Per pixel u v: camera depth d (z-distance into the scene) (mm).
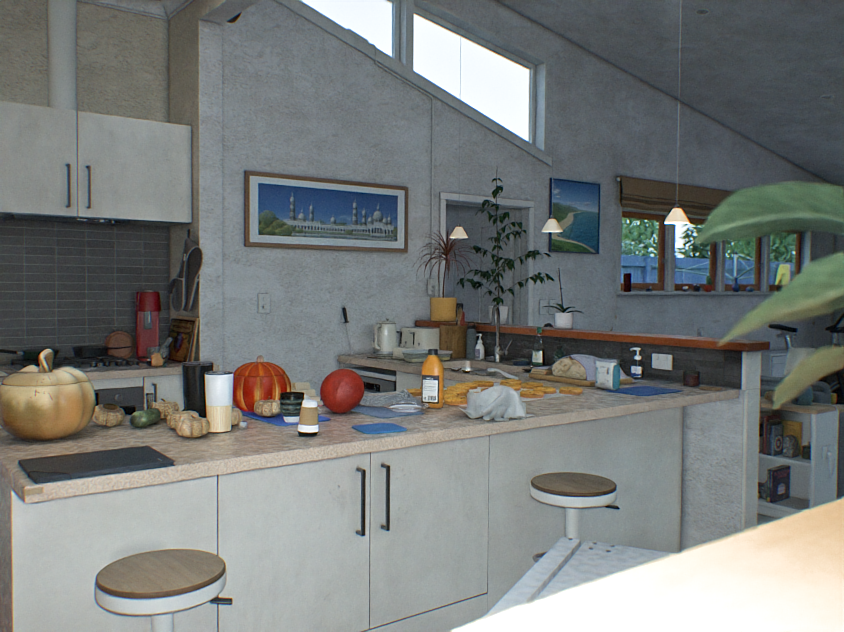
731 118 7628
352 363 5050
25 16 4419
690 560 607
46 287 4525
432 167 5612
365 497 2694
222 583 2097
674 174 7373
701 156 7626
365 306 5324
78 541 2167
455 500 2993
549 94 6328
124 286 4791
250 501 2477
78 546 2168
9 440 2326
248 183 4754
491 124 5939
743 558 612
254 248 4817
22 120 4070
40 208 4135
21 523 2079
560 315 4540
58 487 1852
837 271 527
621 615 504
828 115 7206
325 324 5139
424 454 2894
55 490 1848
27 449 2203
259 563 2503
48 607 2126
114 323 4762
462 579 3028
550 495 2962
